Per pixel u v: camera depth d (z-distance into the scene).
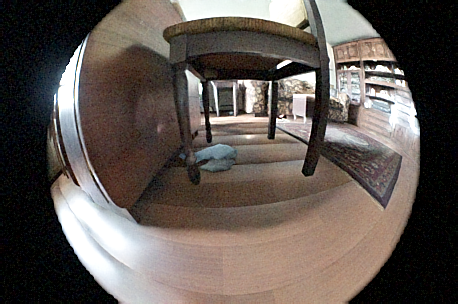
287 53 0.195
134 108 0.180
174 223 0.213
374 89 0.923
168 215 0.232
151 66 0.204
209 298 0.073
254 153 0.538
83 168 0.092
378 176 0.227
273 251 0.154
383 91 0.650
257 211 0.250
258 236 0.190
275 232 0.193
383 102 0.710
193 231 0.201
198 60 0.339
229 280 0.109
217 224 0.221
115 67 0.091
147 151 0.239
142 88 0.194
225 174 0.396
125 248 0.113
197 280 0.104
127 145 0.168
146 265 0.101
